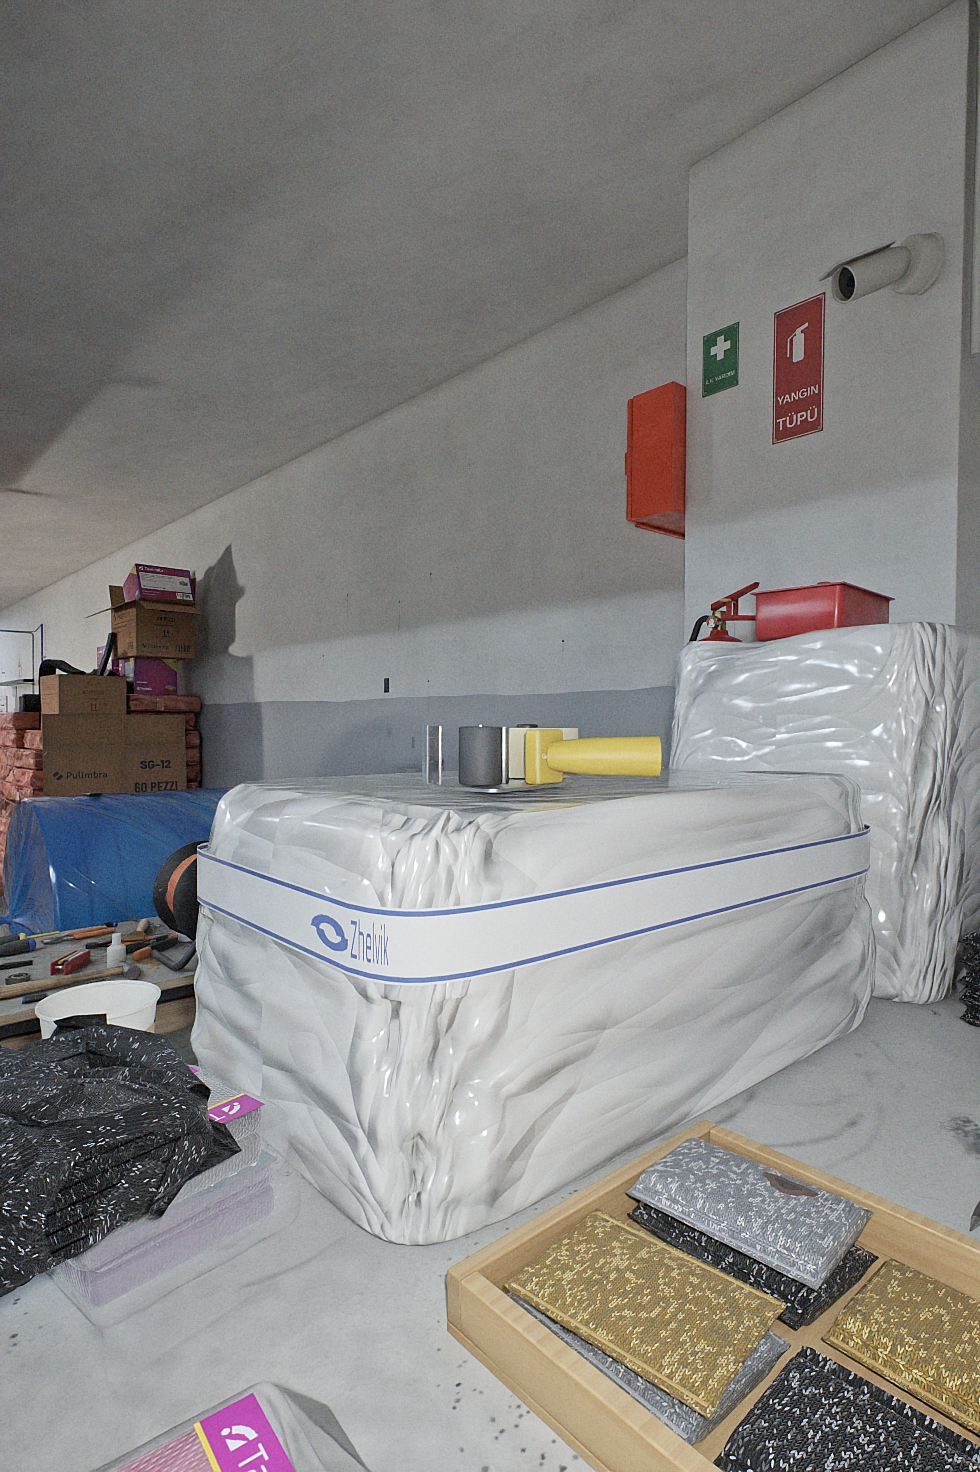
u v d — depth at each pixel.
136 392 3.361
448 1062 0.506
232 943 0.660
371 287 2.541
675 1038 0.646
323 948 0.537
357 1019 0.516
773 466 1.827
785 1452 0.341
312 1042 0.549
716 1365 0.379
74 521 5.535
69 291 2.580
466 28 1.601
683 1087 0.641
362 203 2.133
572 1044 0.561
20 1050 0.480
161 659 5.021
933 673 0.933
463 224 2.220
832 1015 0.808
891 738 0.944
